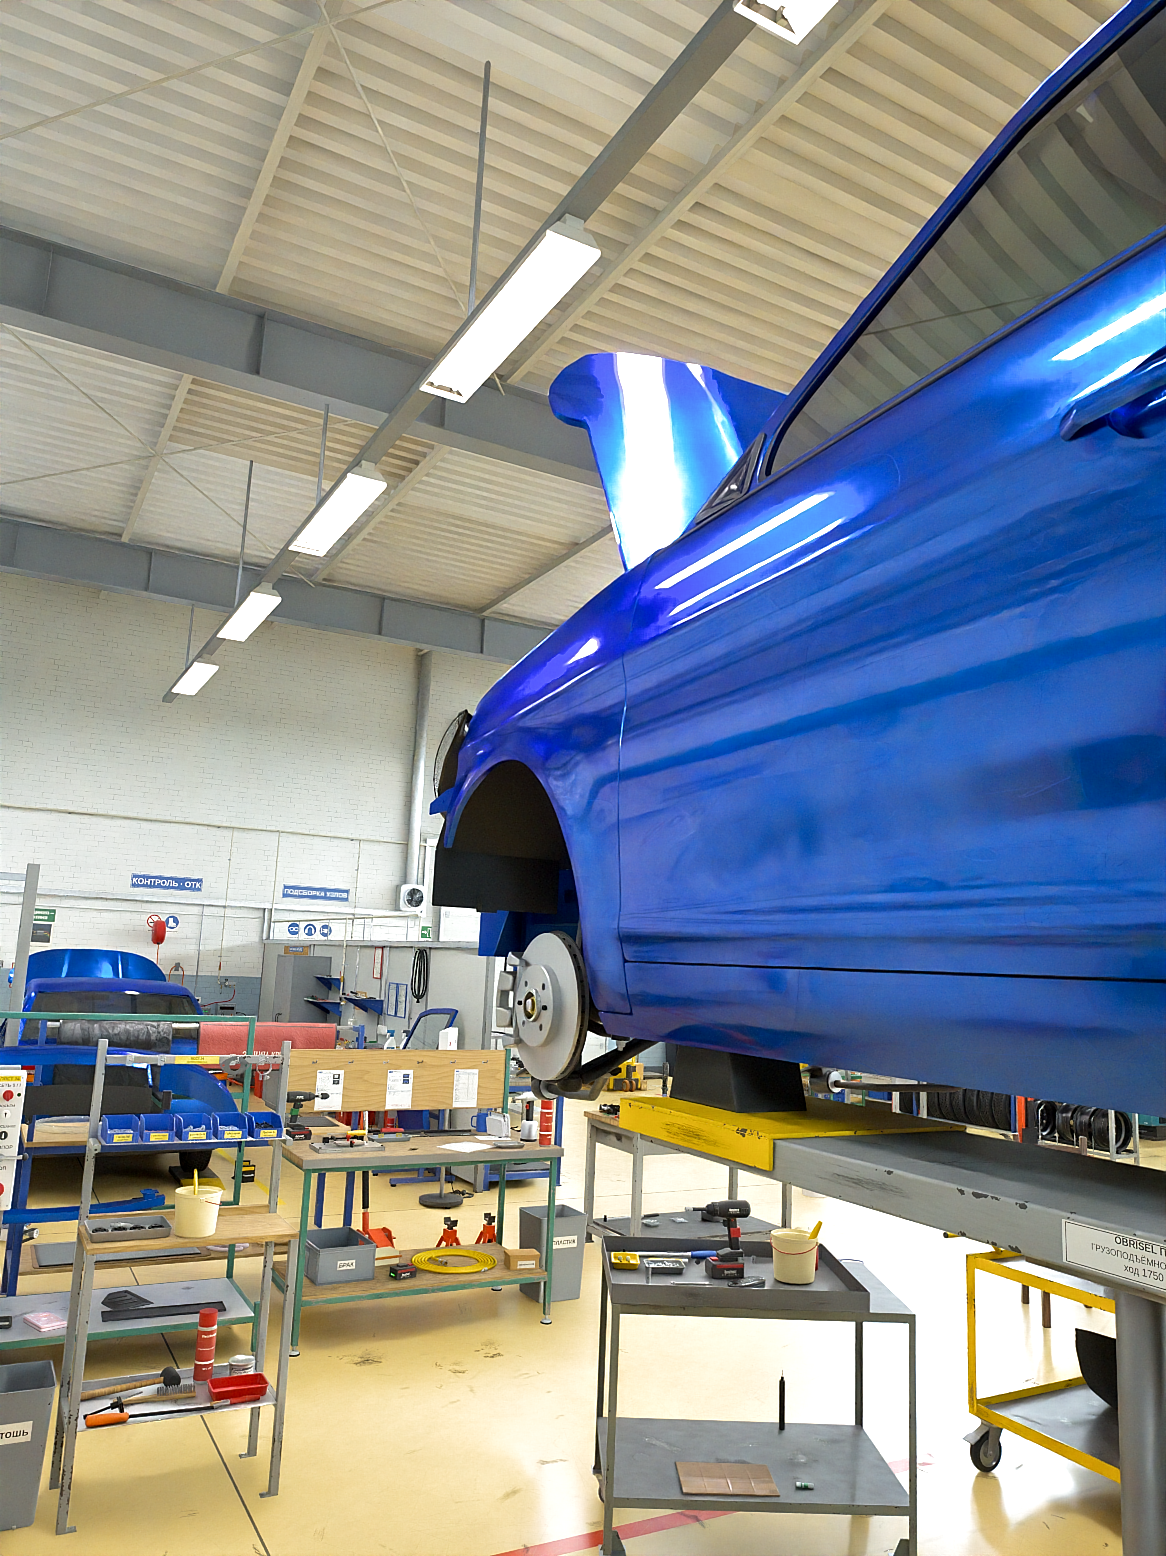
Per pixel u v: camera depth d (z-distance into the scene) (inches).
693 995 56.23
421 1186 352.88
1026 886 38.45
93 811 601.04
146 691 622.61
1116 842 35.64
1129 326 37.48
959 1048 41.35
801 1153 47.44
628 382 94.99
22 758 587.49
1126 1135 451.60
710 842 55.22
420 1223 303.83
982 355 44.39
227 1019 225.44
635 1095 627.25
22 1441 137.46
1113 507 36.64
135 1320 191.49
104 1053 156.82
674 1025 58.32
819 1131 50.56
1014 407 41.39
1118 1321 39.26
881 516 46.51
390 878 677.58
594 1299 241.86
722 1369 202.71
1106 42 49.01
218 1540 136.11
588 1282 254.62
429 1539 138.71
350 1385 187.36
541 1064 77.35
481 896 93.21
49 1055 196.77
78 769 600.15
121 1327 187.65
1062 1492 158.90
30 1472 137.59
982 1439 164.41
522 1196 344.70
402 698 696.83
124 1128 156.88
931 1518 149.69
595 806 65.39
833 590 48.94
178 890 616.86
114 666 616.06
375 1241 257.79
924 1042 42.84
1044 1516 151.48
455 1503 148.26
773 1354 211.85
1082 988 36.45
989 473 41.31
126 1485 148.88
